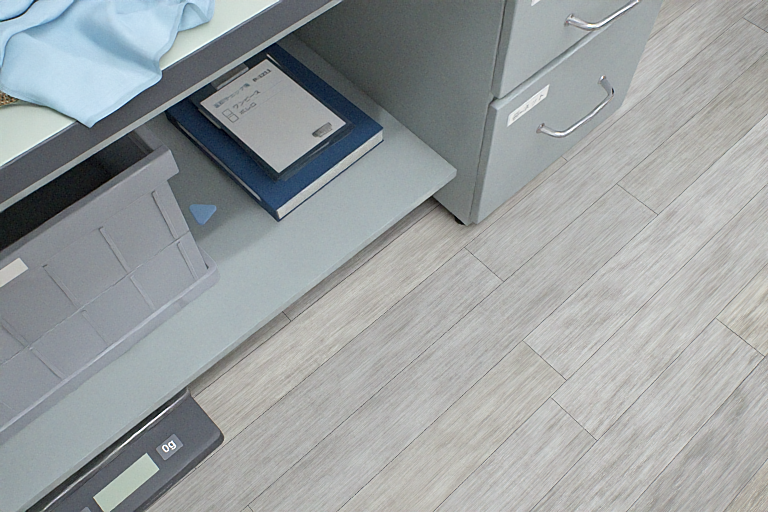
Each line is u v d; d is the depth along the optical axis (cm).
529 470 120.3
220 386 128.2
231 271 118.0
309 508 117.6
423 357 130.6
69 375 105.0
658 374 128.5
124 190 87.7
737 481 119.1
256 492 118.9
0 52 50.8
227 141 127.0
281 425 124.6
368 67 130.2
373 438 123.3
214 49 56.2
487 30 98.5
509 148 121.7
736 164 151.7
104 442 104.2
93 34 54.1
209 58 56.4
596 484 119.1
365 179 127.1
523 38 98.7
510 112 112.1
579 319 134.1
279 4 57.8
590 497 118.0
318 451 122.2
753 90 162.0
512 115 112.9
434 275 139.0
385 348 131.5
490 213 146.1
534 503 117.6
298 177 123.0
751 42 169.5
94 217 87.1
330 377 128.9
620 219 145.1
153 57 52.1
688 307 135.1
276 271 118.0
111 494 115.3
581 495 118.2
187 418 121.5
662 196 147.8
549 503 117.6
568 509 117.1
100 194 85.7
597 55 121.8
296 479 119.9
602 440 122.7
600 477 119.6
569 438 122.9
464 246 142.2
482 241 142.8
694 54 167.7
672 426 123.8
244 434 123.8
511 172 130.0
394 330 133.3
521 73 105.6
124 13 55.7
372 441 123.0
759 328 132.8
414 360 130.3
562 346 131.4
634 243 142.2
